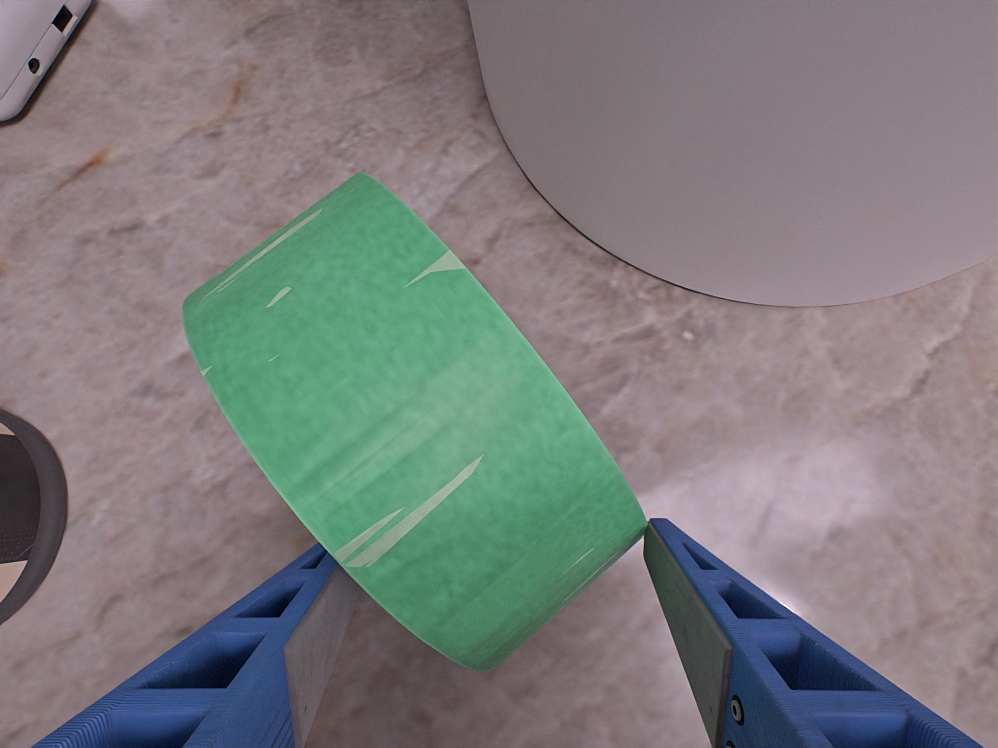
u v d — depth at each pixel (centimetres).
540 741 18.4
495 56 17.7
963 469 19.7
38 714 19.1
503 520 9.4
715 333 21.1
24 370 21.8
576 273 21.8
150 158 23.6
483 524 9.3
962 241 14.6
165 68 24.6
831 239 15.0
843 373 20.6
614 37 11.8
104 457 20.9
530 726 18.5
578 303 21.6
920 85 9.3
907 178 11.7
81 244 22.9
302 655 8.0
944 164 11.1
